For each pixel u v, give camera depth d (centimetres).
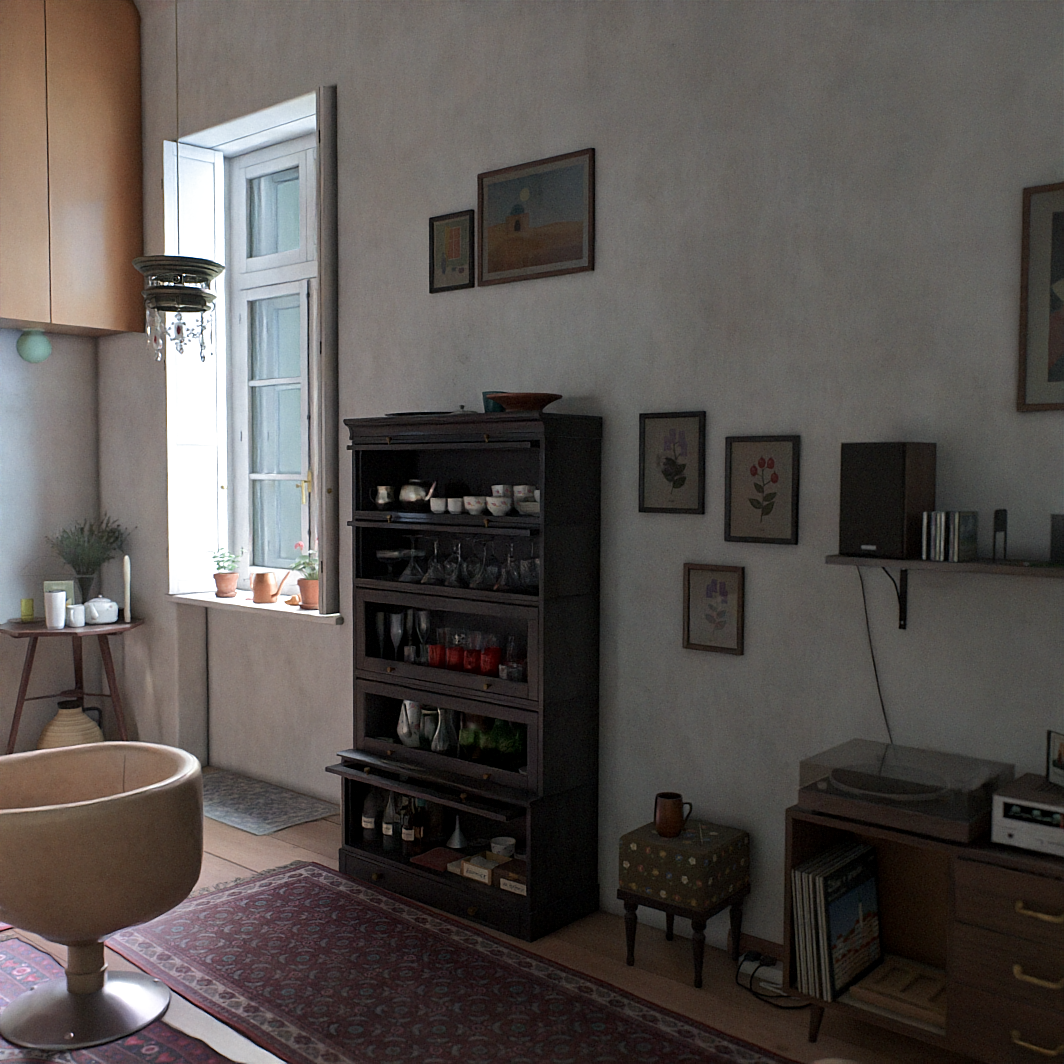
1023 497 286.0
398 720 430.7
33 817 269.3
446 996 315.5
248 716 541.2
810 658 326.6
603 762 377.9
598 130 369.0
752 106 331.9
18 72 502.7
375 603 419.4
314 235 518.7
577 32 373.1
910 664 307.1
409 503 399.0
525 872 366.6
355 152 447.8
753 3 330.3
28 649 530.8
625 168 362.5
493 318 402.7
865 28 308.4
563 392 383.0
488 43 399.1
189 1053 284.3
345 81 450.0
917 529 289.1
